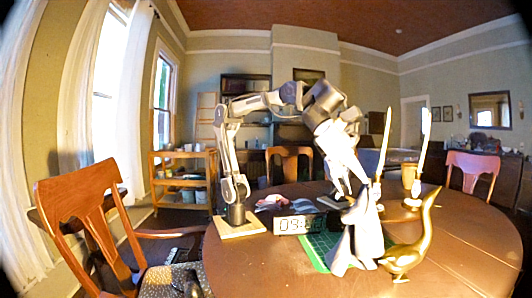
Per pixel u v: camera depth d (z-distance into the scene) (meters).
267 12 2.973
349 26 3.178
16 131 0.330
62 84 0.718
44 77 0.538
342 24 3.151
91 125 0.999
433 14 1.839
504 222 0.266
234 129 0.684
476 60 1.723
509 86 1.049
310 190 1.093
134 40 1.457
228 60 3.755
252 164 3.548
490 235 0.266
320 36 3.546
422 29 2.451
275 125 3.549
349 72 4.105
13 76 0.250
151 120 2.334
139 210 1.891
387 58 4.204
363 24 2.982
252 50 3.768
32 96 0.464
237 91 3.598
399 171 2.375
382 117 4.104
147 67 2.074
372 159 2.489
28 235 0.321
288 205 0.868
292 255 0.477
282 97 0.467
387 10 2.290
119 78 1.358
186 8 2.618
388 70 4.247
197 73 3.699
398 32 2.841
